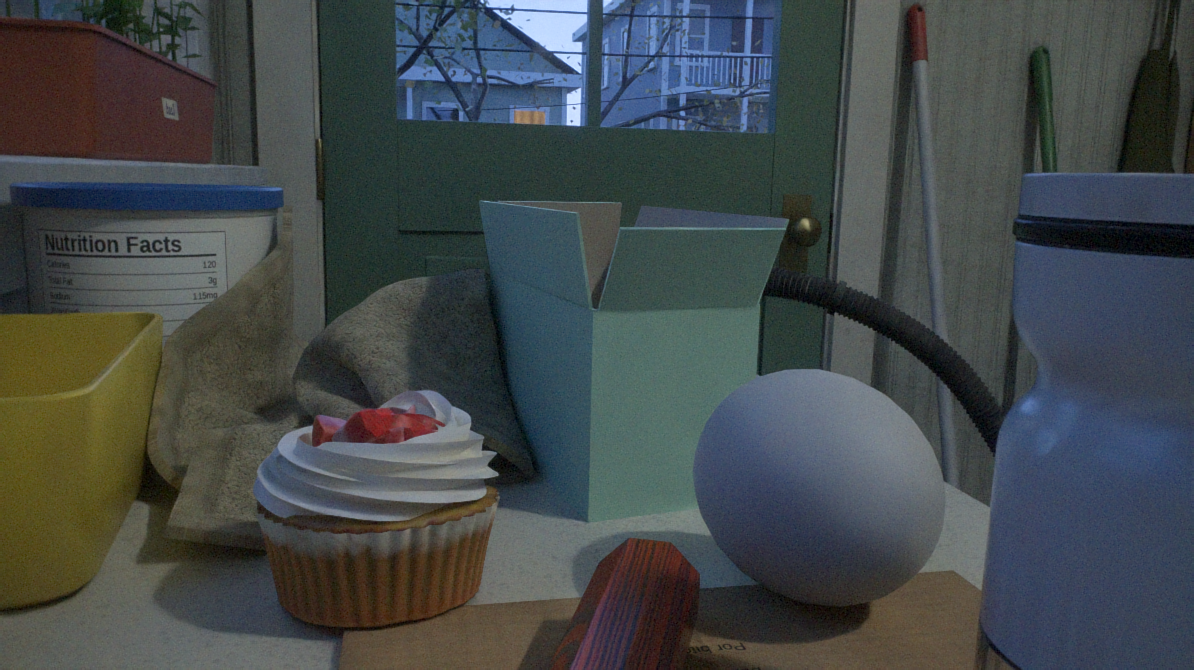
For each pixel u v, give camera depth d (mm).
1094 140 1628
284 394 433
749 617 241
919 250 1591
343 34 1334
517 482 352
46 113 573
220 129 1317
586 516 315
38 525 235
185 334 373
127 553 279
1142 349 135
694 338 318
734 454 236
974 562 289
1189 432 136
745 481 231
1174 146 1666
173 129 784
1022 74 1576
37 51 564
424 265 1427
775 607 247
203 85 887
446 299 395
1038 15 1563
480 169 1410
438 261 1426
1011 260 1634
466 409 347
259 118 1309
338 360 367
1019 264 157
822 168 1530
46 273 377
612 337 306
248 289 393
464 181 1408
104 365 363
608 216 432
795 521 221
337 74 1342
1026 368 1680
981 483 1702
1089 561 143
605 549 292
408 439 238
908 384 1632
